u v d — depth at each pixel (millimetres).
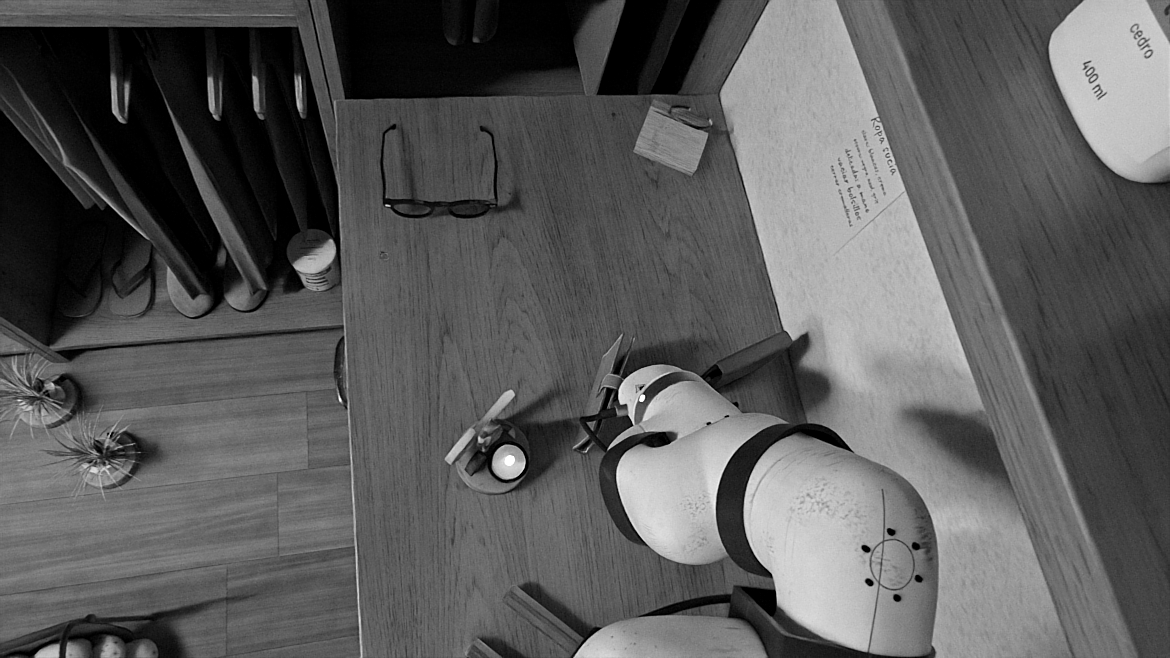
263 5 794
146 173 1241
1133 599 218
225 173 1283
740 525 376
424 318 848
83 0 757
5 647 1137
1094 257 266
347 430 1671
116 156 1156
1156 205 281
